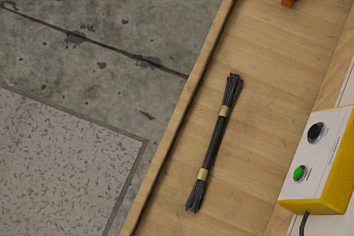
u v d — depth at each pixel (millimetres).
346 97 1119
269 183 1152
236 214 1138
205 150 1168
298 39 1225
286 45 1222
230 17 1237
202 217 1136
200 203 1136
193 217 1136
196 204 1134
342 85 1143
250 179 1154
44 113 2015
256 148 1169
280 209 1119
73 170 1967
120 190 1951
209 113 1186
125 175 1964
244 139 1173
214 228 1131
